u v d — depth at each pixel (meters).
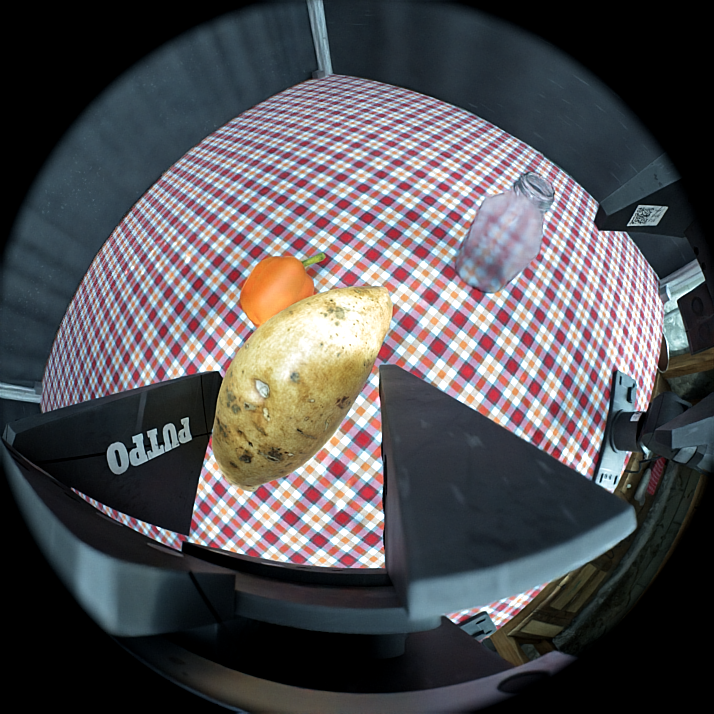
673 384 0.804
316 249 0.332
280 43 0.279
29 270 0.196
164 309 0.332
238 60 0.267
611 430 0.255
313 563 0.264
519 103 0.280
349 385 0.095
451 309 0.310
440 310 0.310
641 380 0.274
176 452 0.074
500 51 0.179
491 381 0.293
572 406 0.280
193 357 0.316
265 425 0.088
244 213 0.352
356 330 0.093
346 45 0.330
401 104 0.400
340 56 0.377
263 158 0.377
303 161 0.368
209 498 0.283
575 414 0.278
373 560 0.262
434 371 0.299
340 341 0.089
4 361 0.181
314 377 0.086
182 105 0.286
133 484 0.050
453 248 0.324
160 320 0.330
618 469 0.245
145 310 0.335
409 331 0.308
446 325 0.307
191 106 0.306
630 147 0.158
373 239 0.331
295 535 0.272
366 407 0.296
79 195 0.234
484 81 0.283
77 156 0.163
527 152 0.364
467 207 0.336
